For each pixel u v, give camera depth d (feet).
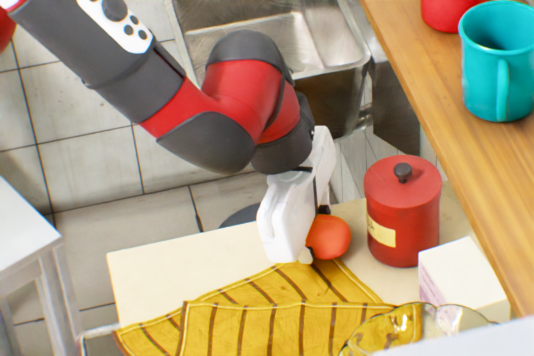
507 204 4.097
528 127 4.357
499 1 4.365
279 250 5.471
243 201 9.764
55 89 9.089
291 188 5.515
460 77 4.565
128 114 4.837
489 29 4.417
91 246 9.496
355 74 6.416
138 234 9.563
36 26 4.633
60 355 6.871
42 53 8.882
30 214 6.454
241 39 5.225
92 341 8.841
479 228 4.029
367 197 5.636
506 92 4.147
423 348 1.405
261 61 5.188
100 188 9.733
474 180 4.183
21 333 8.923
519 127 4.359
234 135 4.924
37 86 9.037
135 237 9.542
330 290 5.711
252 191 9.839
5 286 6.269
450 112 4.431
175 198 9.822
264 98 5.119
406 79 4.571
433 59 4.646
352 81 6.444
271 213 5.423
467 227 5.957
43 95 9.095
